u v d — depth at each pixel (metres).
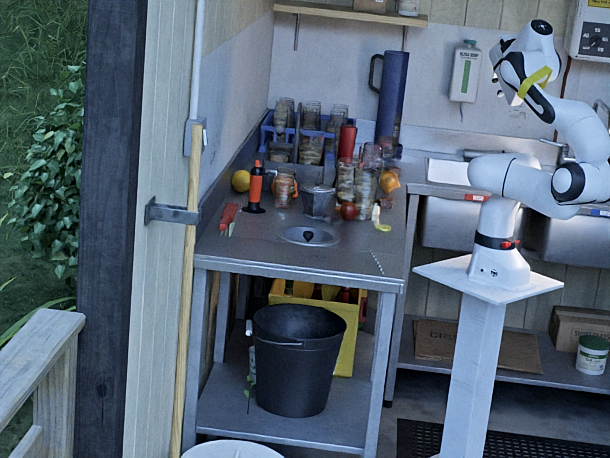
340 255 3.120
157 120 2.443
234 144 3.732
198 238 3.116
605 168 3.073
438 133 4.561
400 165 4.284
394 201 3.751
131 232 2.277
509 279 3.332
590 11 4.160
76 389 2.321
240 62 3.641
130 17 2.099
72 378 2.267
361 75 4.537
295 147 3.662
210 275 3.555
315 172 3.683
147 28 2.238
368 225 3.439
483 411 3.553
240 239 3.170
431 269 3.453
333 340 3.267
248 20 3.740
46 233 4.999
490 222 3.354
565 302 4.725
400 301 4.171
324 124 4.594
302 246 3.165
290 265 2.991
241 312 4.156
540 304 4.737
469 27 4.447
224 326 3.627
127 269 2.281
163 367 2.890
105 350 2.291
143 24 2.163
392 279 2.971
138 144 2.245
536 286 3.396
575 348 4.518
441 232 4.128
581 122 3.061
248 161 4.079
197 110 2.791
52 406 2.245
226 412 3.316
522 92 3.165
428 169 4.482
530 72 3.186
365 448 3.139
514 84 3.192
